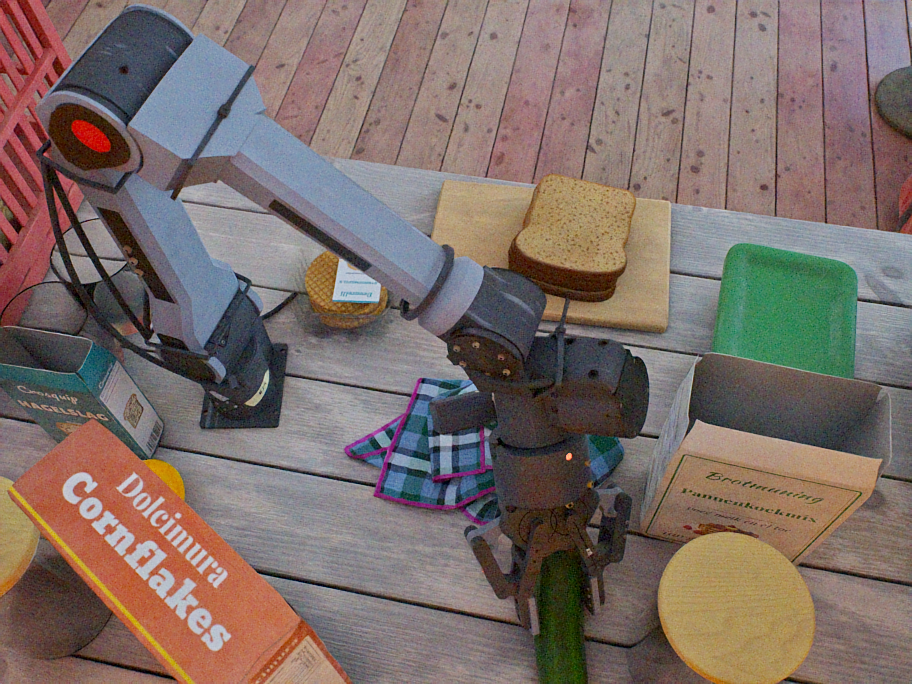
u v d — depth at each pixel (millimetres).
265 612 455
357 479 805
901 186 2087
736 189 2097
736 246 845
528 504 627
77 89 464
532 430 615
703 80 2301
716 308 894
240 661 442
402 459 807
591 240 863
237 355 769
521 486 624
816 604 731
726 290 817
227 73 501
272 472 809
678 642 553
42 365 773
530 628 686
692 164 2143
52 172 555
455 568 756
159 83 478
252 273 935
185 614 455
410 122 2249
